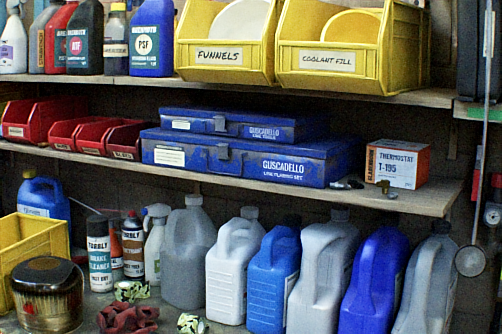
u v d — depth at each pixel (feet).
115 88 5.966
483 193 4.331
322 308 4.298
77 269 4.694
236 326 4.838
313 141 4.267
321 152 3.934
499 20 3.086
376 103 4.651
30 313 4.412
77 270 4.676
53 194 6.289
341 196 3.877
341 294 4.438
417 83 4.040
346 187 3.964
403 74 3.697
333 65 3.375
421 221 4.632
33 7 6.403
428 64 4.239
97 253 5.300
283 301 4.568
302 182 4.048
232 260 4.722
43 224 5.755
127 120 5.451
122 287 5.154
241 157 4.220
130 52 4.583
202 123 4.450
